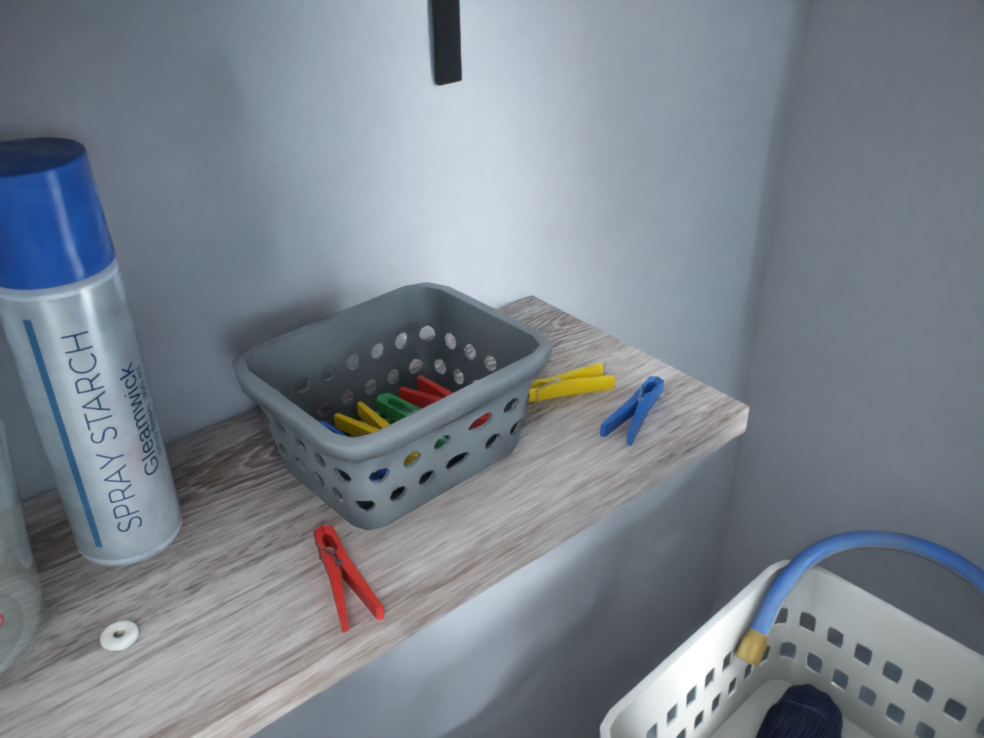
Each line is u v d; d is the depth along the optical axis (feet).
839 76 2.804
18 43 1.498
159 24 1.623
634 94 2.470
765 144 2.955
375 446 1.548
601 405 2.057
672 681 2.665
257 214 1.893
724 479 3.725
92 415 1.482
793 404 3.383
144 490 1.600
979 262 2.673
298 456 1.763
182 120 1.716
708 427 1.978
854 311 3.048
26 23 1.494
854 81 2.773
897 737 2.916
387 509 1.701
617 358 2.227
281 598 1.578
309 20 1.797
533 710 3.483
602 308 2.758
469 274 2.348
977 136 2.556
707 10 2.521
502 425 1.827
